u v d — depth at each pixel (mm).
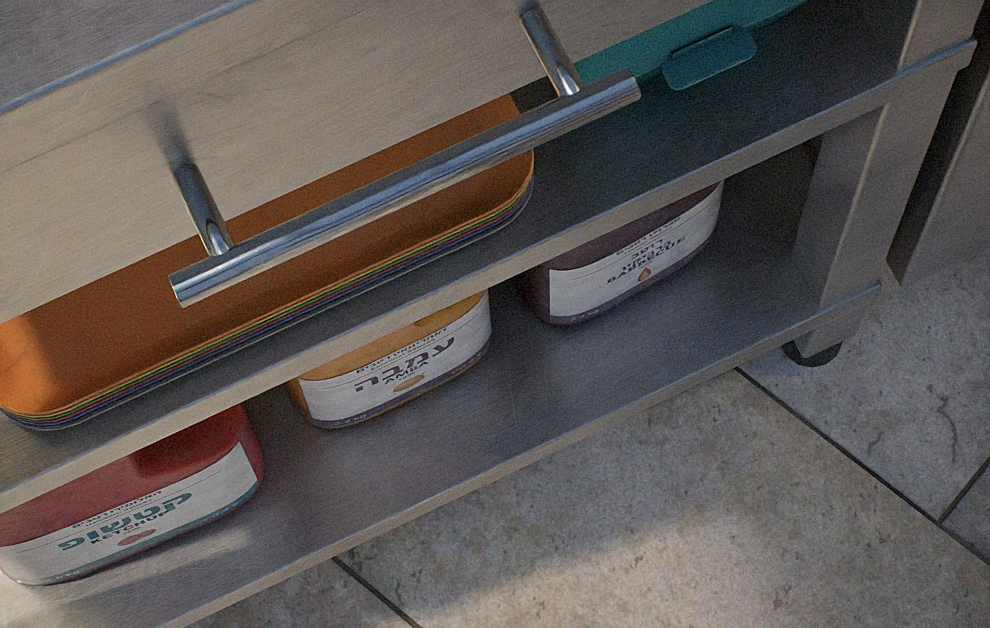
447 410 1473
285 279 1090
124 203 824
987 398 1609
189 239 1097
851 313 1528
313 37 775
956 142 1290
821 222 1390
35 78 719
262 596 1583
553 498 1598
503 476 1485
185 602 1441
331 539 1450
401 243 1086
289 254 809
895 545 1581
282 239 807
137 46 721
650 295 1491
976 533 1582
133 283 1091
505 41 847
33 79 719
